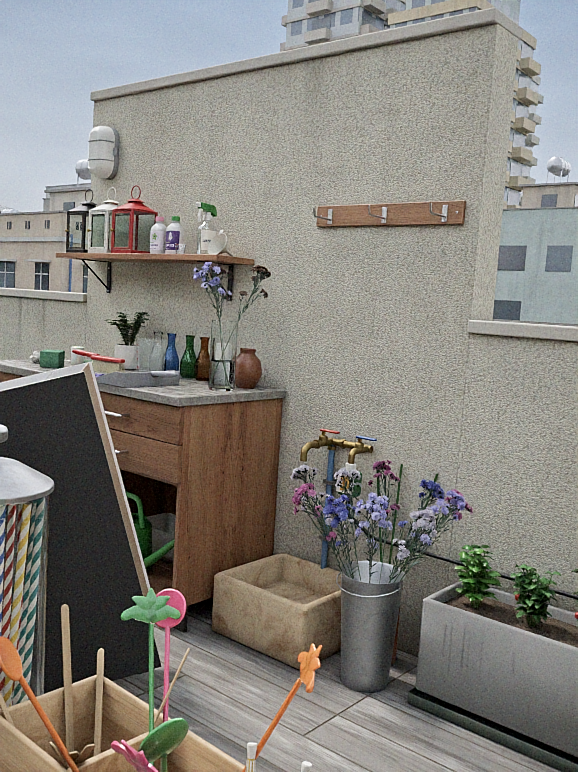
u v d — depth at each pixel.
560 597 2.191
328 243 2.660
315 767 1.870
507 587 2.293
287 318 2.794
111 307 3.452
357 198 2.575
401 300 2.483
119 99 3.350
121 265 3.393
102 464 1.965
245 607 2.487
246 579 2.670
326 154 2.649
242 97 2.886
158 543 2.935
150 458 2.542
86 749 0.446
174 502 3.221
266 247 2.844
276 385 2.843
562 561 2.183
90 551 1.987
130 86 3.268
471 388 2.339
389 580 2.351
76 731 0.552
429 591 2.465
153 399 2.488
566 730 1.915
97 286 3.511
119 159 3.368
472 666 2.074
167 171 3.172
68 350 3.680
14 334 3.981
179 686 2.216
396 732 2.048
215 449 2.582
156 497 3.246
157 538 2.936
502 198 2.394
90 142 3.346
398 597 2.239
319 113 2.660
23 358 3.936
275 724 0.453
